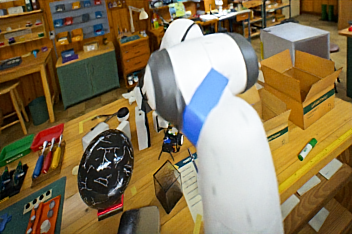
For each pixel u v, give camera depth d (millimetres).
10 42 2797
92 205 653
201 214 689
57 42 2896
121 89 3206
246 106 279
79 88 2953
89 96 3030
